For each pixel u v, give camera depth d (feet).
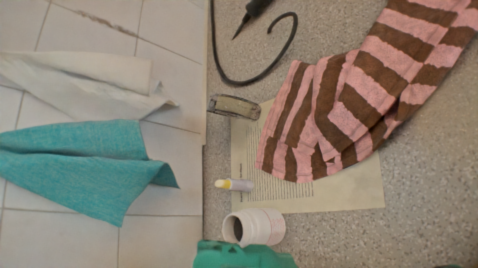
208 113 1.742
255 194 1.338
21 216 0.936
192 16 1.908
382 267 0.868
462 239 0.719
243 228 1.025
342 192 1.031
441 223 0.772
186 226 1.477
